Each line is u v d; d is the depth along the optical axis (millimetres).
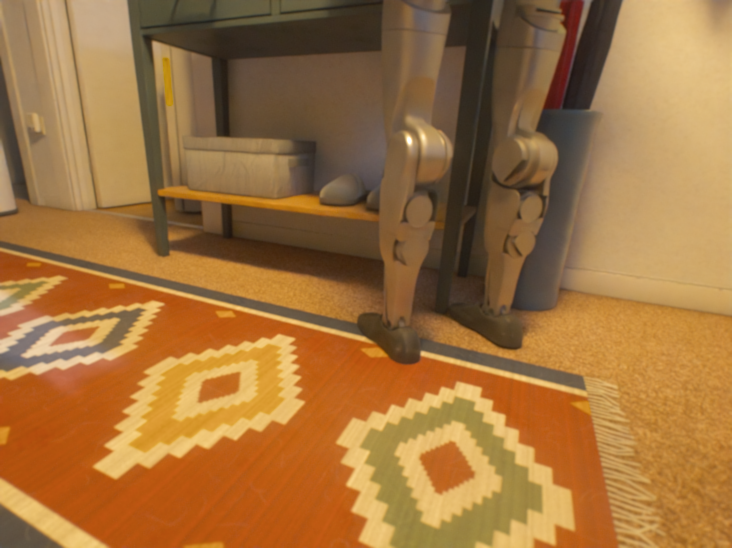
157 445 514
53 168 2047
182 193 1218
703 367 771
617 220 1082
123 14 2044
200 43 1181
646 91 983
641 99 991
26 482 452
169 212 2118
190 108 1935
